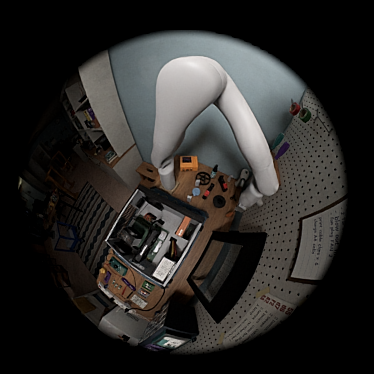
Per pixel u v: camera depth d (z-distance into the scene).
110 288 0.363
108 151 1.035
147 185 1.416
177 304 0.278
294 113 0.114
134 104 0.568
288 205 0.189
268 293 0.082
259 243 0.248
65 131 1.726
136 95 0.476
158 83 0.072
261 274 0.154
